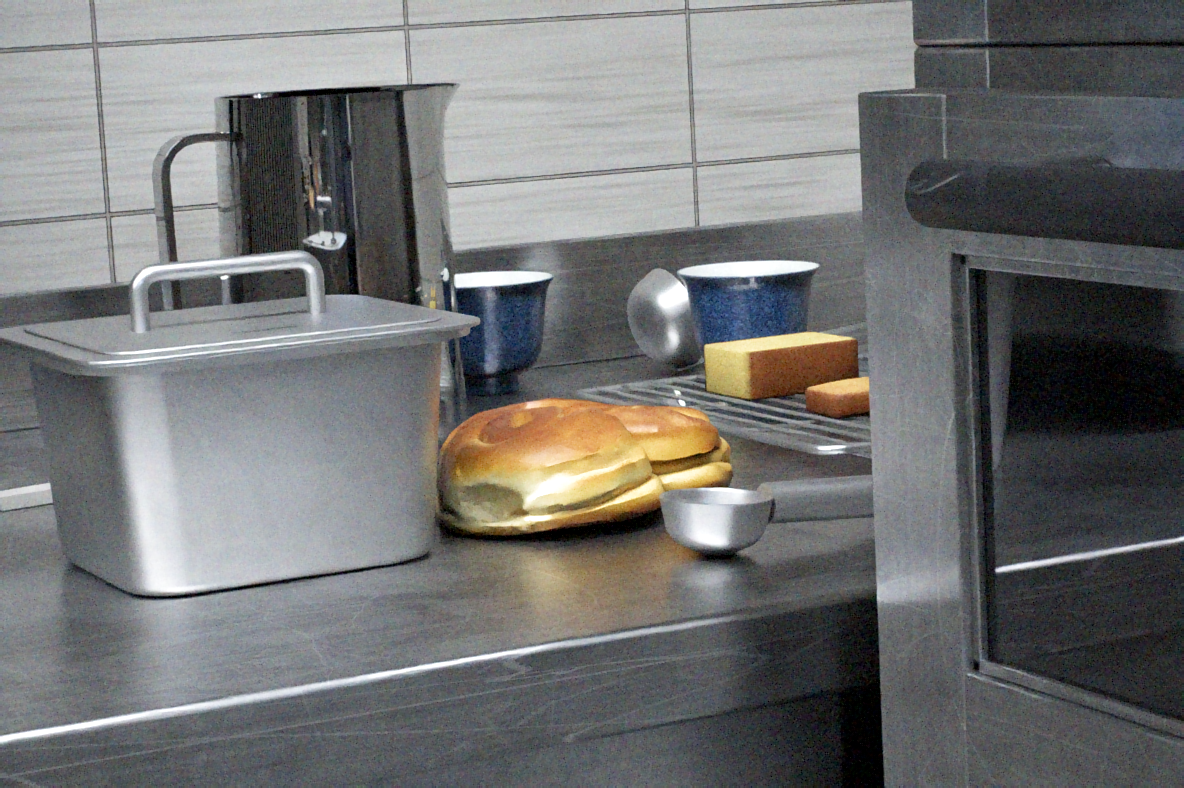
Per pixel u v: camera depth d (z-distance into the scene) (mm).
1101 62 933
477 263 1761
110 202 1663
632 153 1820
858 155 1900
